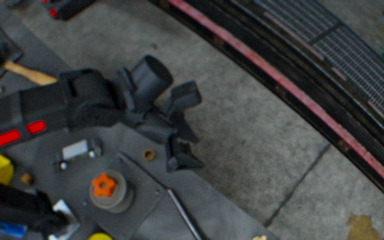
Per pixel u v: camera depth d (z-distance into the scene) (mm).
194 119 1388
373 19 2150
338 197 1791
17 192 249
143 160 527
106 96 230
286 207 1621
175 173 562
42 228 324
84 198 449
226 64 1483
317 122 1692
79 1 871
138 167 513
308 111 1637
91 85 212
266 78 1538
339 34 2075
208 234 592
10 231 327
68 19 916
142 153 526
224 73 1477
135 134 517
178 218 562
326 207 1744
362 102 1921
